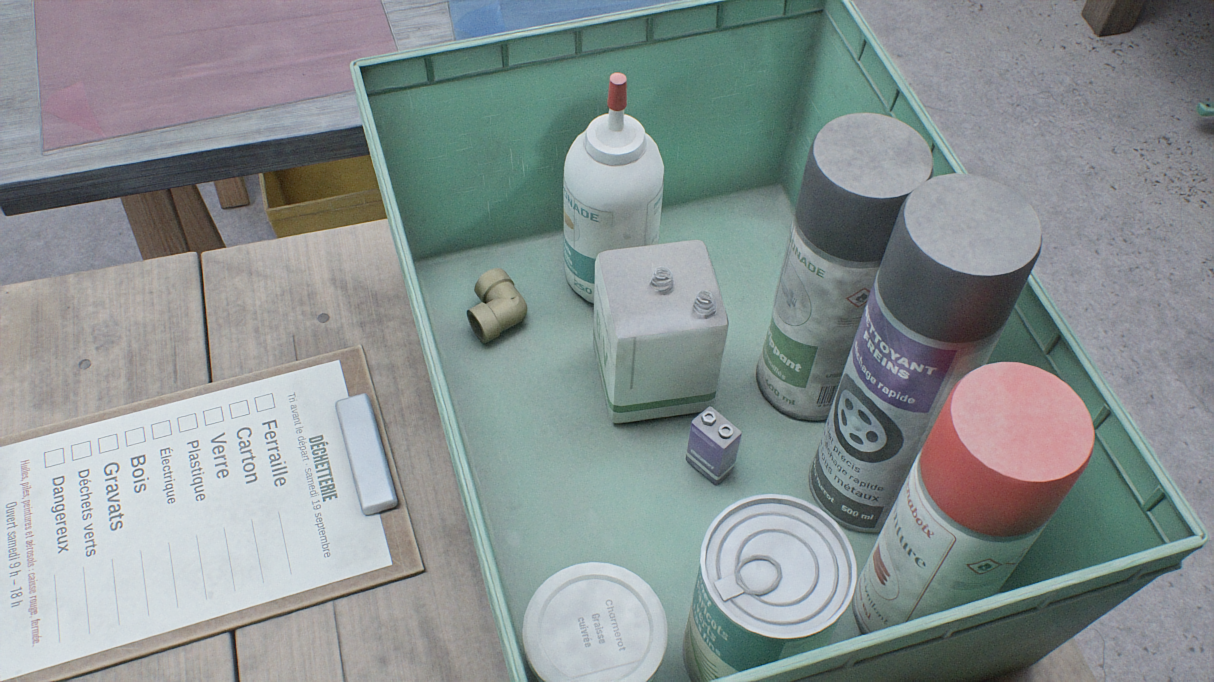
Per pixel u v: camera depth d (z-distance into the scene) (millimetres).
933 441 508
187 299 769
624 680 560
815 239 599
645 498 687
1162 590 1530
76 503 674
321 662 627
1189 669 1468
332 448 700
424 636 637
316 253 794
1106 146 2014
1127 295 1821
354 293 775
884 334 545
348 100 918
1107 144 2017
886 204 563
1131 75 2124
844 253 594
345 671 625
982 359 545
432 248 782
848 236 584
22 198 873
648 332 643
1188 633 1496
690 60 729
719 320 649
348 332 756
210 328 756
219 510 674
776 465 702
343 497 681
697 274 667
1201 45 2179
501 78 696
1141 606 1516
